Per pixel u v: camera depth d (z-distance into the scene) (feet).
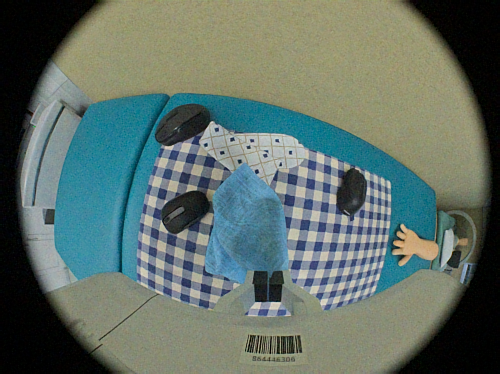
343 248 0.712
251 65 0.713
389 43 0.221
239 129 0.807
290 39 0.472
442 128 0.364
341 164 0.832
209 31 0.456
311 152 0.821
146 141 0.795
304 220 0.727
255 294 0.213
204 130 0.781
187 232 0.652
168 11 0.258
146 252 0.591
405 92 0.420
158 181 0.689
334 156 0.841
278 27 0.411
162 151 0.728
